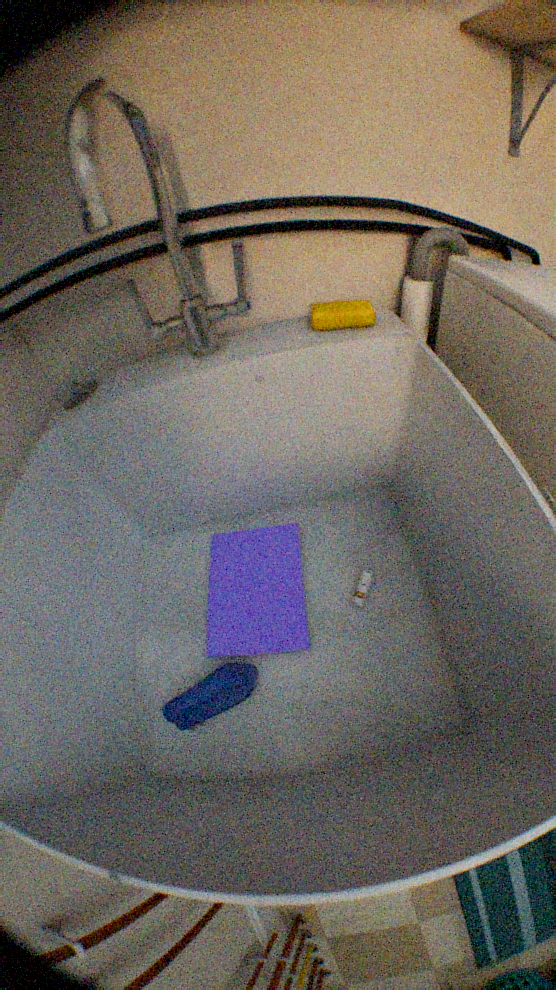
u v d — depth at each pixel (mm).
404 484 538
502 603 290
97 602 388
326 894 83
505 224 358
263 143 226
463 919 349
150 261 317
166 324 339
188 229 300
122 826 142
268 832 168
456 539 378
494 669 312
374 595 499
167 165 213
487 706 329
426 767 269
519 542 253
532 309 242
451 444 349
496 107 180
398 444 519
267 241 348
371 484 606
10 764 126
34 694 209
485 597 323
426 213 322
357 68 142
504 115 190
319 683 422
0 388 272
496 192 310
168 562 547
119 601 444
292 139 229
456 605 402
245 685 390
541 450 295
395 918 390
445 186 307
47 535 316
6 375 282
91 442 379
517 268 320
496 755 232
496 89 151
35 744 174
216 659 444
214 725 382
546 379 258
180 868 98
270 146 232
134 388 356
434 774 241
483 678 339
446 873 86
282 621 471
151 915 143
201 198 269
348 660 441
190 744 361
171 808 209
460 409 314
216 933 201
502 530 278
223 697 379
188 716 360
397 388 444
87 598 368
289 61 123
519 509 247
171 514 542
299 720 390
